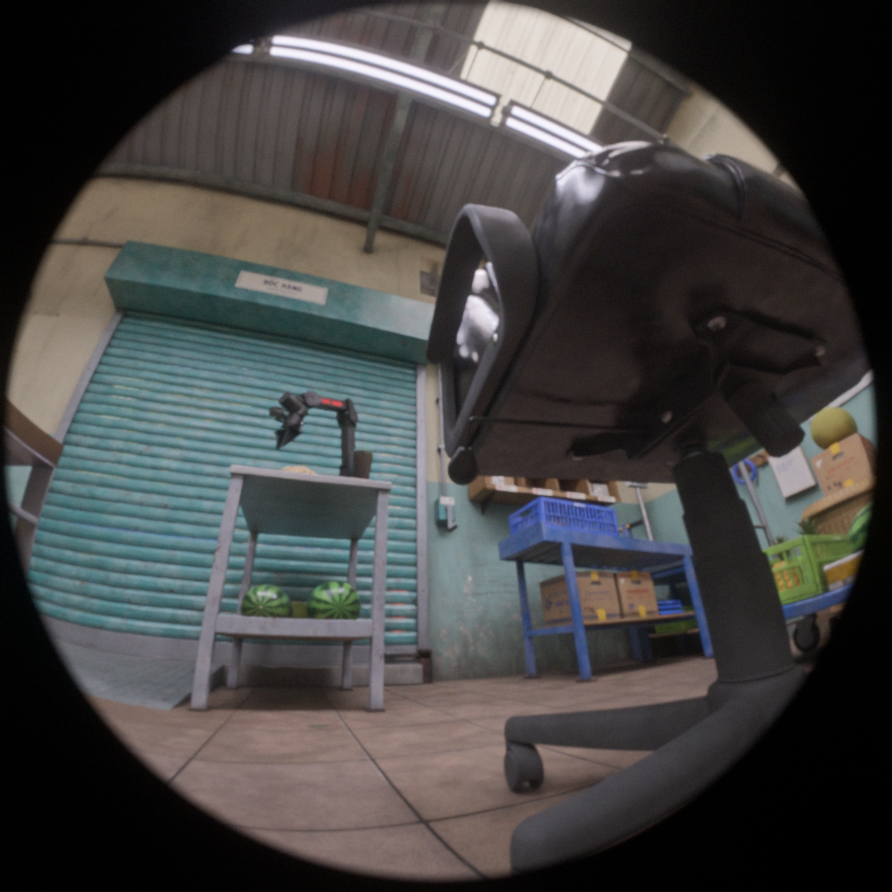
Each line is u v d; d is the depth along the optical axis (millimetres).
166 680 1208
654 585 2794
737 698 295
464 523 2656
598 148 1988
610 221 250
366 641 2049
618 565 2397
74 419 2011
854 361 372
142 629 1694
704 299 311
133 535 1874
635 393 432
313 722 915
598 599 1904
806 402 455
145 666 1384
